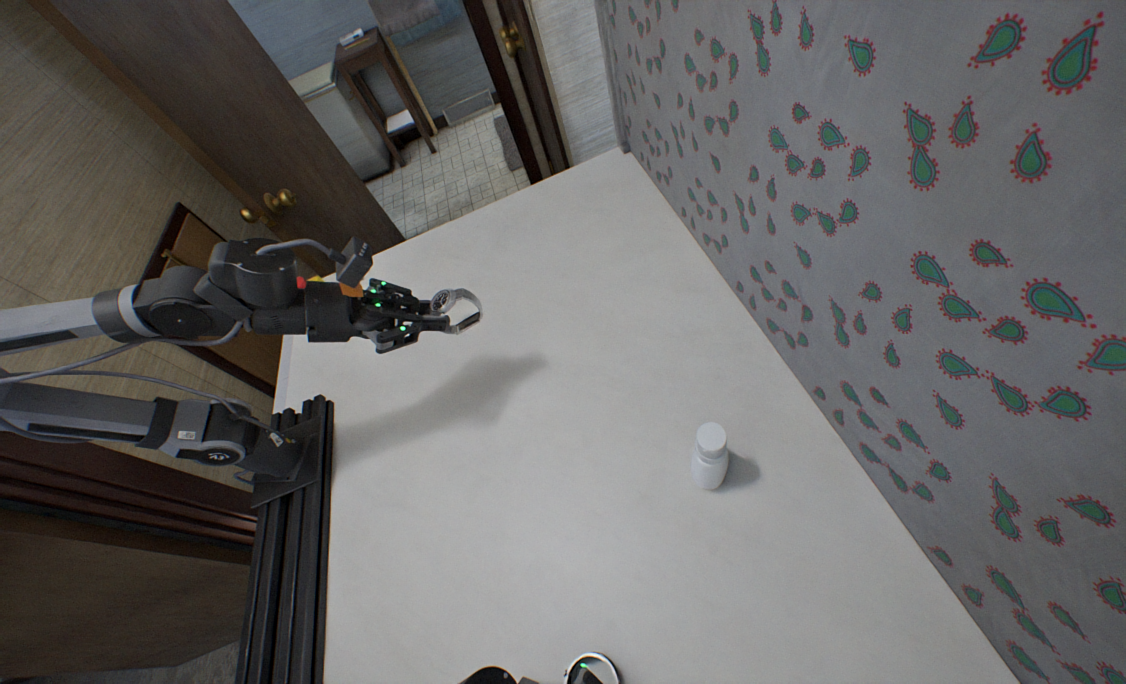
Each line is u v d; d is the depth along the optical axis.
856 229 0.399
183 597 1.133
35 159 0.858
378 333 0.522
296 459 0.727
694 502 0.584
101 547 0.844
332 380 0.883
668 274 0.802
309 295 0.498
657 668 0.500
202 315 0.455
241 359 1.146
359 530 0.690
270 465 0.693
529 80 1.656
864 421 0.509
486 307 0.879
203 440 0.605
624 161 1.013
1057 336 0.267
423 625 0.591
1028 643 0.390
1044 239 0.253
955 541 0.434
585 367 0.742
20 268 0.770
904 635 0.461
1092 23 0.200
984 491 0.372
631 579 0.555
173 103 1.042
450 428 0.747
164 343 0.979
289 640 0.587
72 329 0.432
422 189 2.855
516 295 0.875
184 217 1.148
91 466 0.753
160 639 1.309
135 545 0.889
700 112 0.608
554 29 0.931
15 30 0.911
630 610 0.537
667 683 0.491
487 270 0.937
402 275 1.004
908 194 0.331
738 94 0.500
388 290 0.597
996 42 0.239
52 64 0.962
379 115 3.006
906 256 0.356
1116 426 0.254
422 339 0.878
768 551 0.532
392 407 0.805
